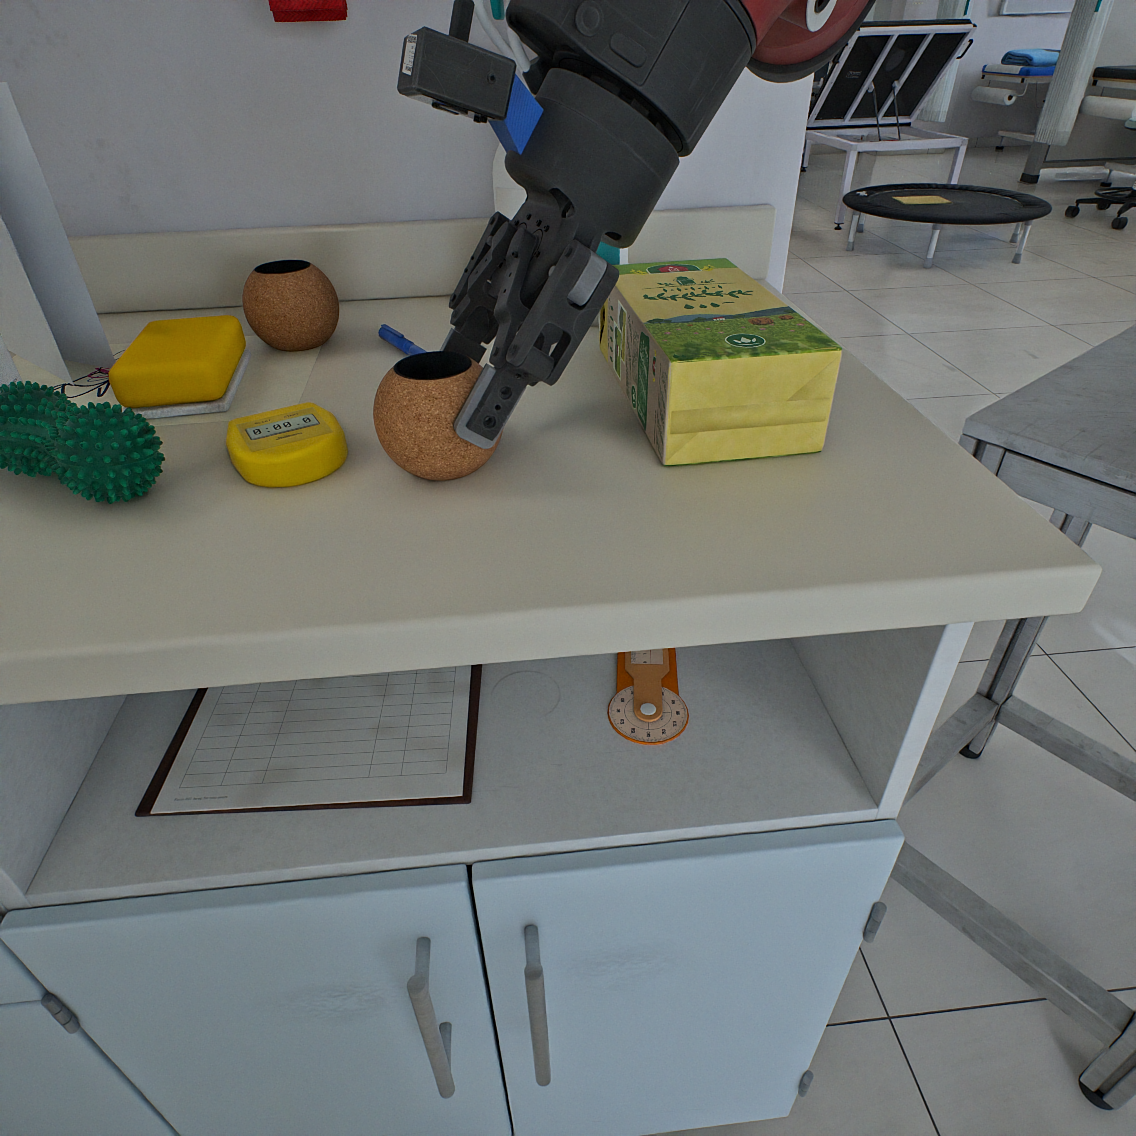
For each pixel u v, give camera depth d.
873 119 4.636
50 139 0.603
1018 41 6.523
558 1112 0.712
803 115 0.646
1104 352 0.782
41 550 0.359
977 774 1.231
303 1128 0.673
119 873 0.472
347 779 0.521
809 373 0.390
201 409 0.480
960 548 0.343
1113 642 1.480
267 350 0.578
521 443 0.440
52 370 0.543
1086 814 1.165
